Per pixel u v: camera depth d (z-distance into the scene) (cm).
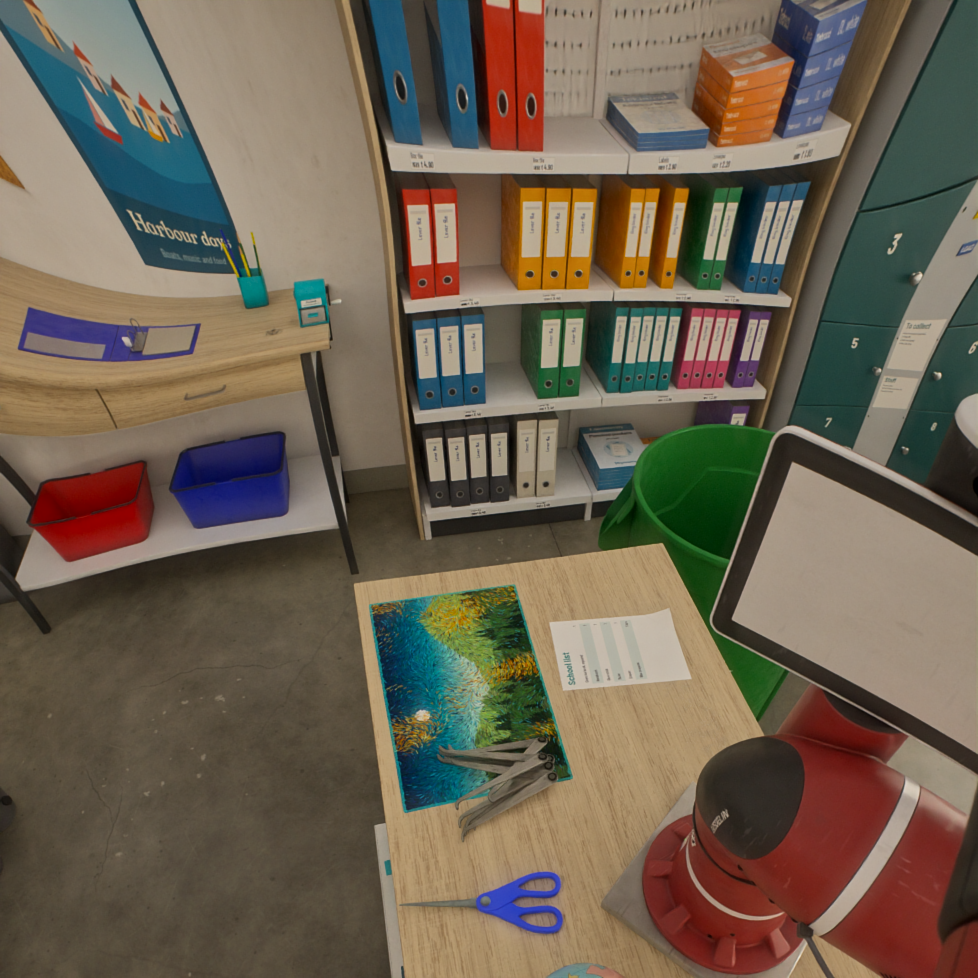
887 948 42.1
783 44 174.0
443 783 87.6
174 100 168.6
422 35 165.3
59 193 176.6
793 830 43.5
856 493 35.2
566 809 86.5
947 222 192.6
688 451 178.2
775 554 41.1
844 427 251.8
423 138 156.1
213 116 169.9
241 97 168.8
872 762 45.7
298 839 184.4
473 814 84.2
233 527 225.2
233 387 176.0
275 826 186.3
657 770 90.8
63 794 187.1
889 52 177.7
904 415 252.0
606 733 93.9
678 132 164.2
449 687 97.0
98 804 186.3
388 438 258.2
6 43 166.8
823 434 253.0
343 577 245.2
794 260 202.4
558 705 96.4
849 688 44.6
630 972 75.0
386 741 91.0
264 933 169.0
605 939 77.0
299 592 239.5
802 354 225.1
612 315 208.3
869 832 41.6
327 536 257.8
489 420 258.6
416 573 248.7
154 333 173.8
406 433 221.5
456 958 74.8
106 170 174.1
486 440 231.3
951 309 214.5
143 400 169.1
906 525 34.6
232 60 166.4
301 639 226.6
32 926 163.3
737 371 233.1
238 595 237.1
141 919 168.2
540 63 150.2
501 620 105.4
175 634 225.1
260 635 226.7
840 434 254.6
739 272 203.3
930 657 39.1
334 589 241.3
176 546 218.8
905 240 191.7
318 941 168.7
